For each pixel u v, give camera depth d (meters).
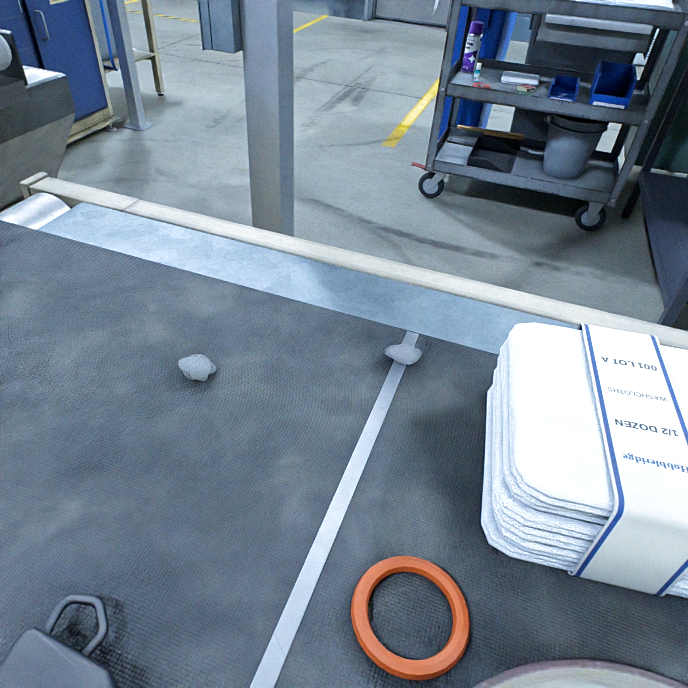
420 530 0.377
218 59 4.287
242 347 0.509
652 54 2.392
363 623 0.319
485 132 2.733
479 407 0.467
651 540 0.314
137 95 3.045
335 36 5.065
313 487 0.398
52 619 0.309
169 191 2.576
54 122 0.869
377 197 2.645
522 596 0.346
